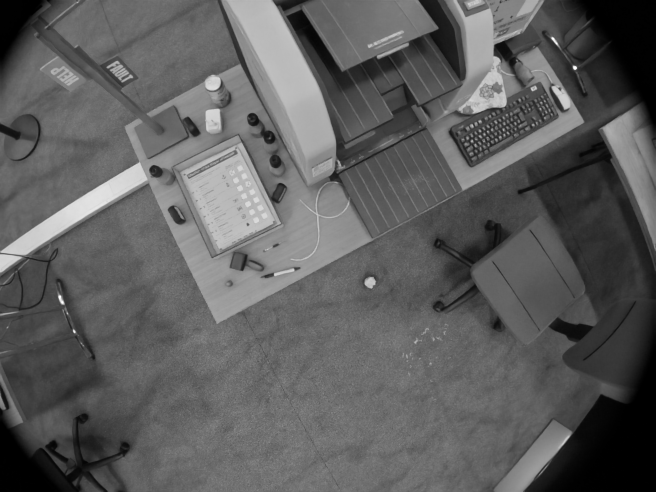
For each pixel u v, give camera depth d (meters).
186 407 1.720
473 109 1.067
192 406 1.721
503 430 1.704
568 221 1.797
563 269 1.275
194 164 1.080
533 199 1.808
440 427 1.708
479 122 1.066
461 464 1.690
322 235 1.065
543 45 1.890
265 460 1.697
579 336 1.149
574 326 1.227
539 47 1.888
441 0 0.652
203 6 1.910
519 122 1.072
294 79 0.615
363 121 0.723
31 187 1.821
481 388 1.725
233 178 1.050
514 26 0.968
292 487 1.684
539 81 1.109
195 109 1.100
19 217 1.806
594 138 1.839
